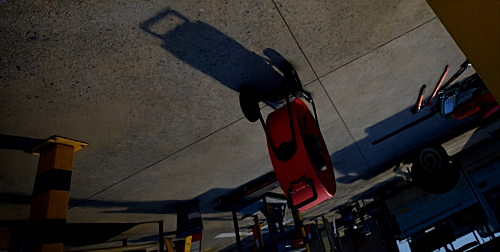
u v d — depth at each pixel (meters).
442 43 2.659
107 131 1.815
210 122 2.202
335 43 2.004
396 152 5.922
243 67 1.827
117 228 3.247
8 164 1.706
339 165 4.919
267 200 4.428
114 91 1.566
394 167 7.387
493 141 6.065
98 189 2.365
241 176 3.453
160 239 3.512
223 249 7.349
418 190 6.045
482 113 4.555
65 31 1.193
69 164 1.720
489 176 5.808
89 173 2.121
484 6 1.431
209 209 4.039
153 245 3.377
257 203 4.336
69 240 2.990
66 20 1.159
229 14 1.449
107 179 2.292
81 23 1.192
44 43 1.200
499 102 1.379
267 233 8.083
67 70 1.347
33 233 1.473
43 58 1.252
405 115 4.052
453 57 3.029
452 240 6.902
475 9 1.469
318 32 1.836
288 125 1.852
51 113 1.519
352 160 4.993
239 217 5.154
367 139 4.289
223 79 1.846
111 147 1.968
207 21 1.431
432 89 3.599
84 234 3.016
